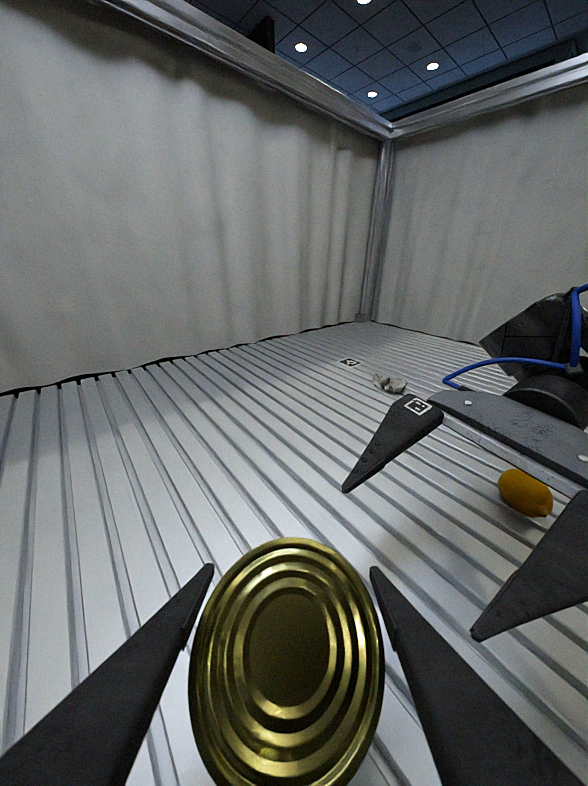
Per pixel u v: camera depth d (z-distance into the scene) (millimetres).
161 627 109
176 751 160
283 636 126
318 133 785
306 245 899
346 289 1129
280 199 780
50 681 184
